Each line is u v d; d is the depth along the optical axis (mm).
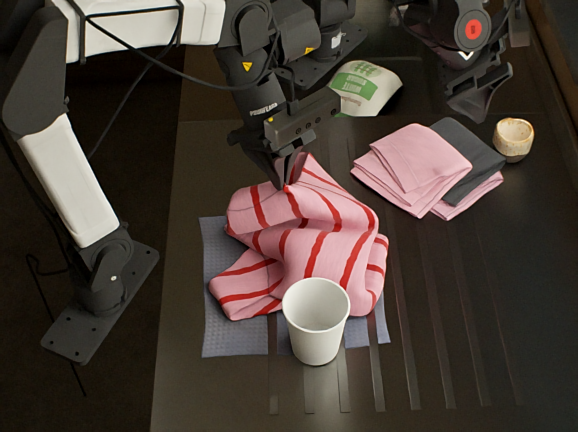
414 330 1024
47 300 2175
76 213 898
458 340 1012
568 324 1024
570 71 1205
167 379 982
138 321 2125
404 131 1241
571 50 1210
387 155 1206
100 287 977
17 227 2354
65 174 853
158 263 2255
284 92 1582
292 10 909
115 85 2786
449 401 954
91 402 1965
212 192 1191
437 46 1050
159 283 2208
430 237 1126
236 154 1244
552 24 1276
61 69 739
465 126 1279
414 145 1206
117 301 1034
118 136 2610
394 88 1523
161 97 2737
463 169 1168
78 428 1918
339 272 1026
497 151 1211
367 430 932
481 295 1058
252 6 841
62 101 763
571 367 982
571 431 924
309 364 989
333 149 1248
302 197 1029
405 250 1111
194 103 1327
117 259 963
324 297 984
